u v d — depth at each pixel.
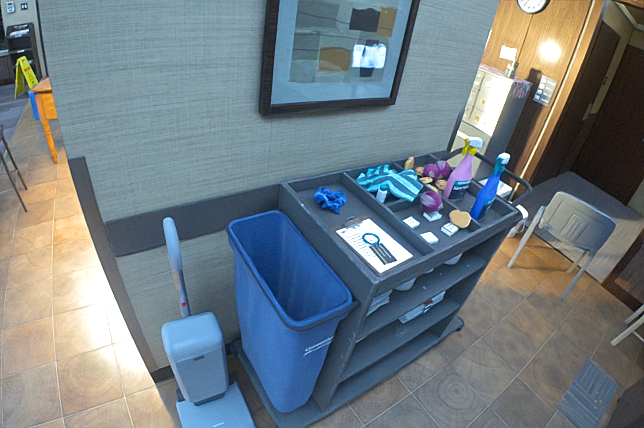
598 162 4.230
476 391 1.635
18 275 1.736
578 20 2.140
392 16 1.017
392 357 1.586
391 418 1.482
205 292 1.293
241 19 0.789
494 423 1.483
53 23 0.553
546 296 2.307
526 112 2.766
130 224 0.932
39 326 1.513
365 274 0.837
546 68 2.497
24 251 1.898
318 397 1.315
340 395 1.393
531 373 1.745
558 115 2.533
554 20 2.304
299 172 1.213
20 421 1.099
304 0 0.835
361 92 1.140
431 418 1.495
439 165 1.392
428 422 1.477
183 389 1.128
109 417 1.253
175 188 0.965
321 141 1.186
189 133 0.894
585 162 4.402
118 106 0.741
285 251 1.168
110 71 0.685
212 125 0.920
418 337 1.702
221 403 1.359
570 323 2.100
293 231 1.083
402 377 1.674
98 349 1.508
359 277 0.860
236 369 1.587
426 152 1.596
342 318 0.889
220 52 0.812
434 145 1.601
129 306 1.106
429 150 1.601
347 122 1.202
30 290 1.677
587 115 3.719
